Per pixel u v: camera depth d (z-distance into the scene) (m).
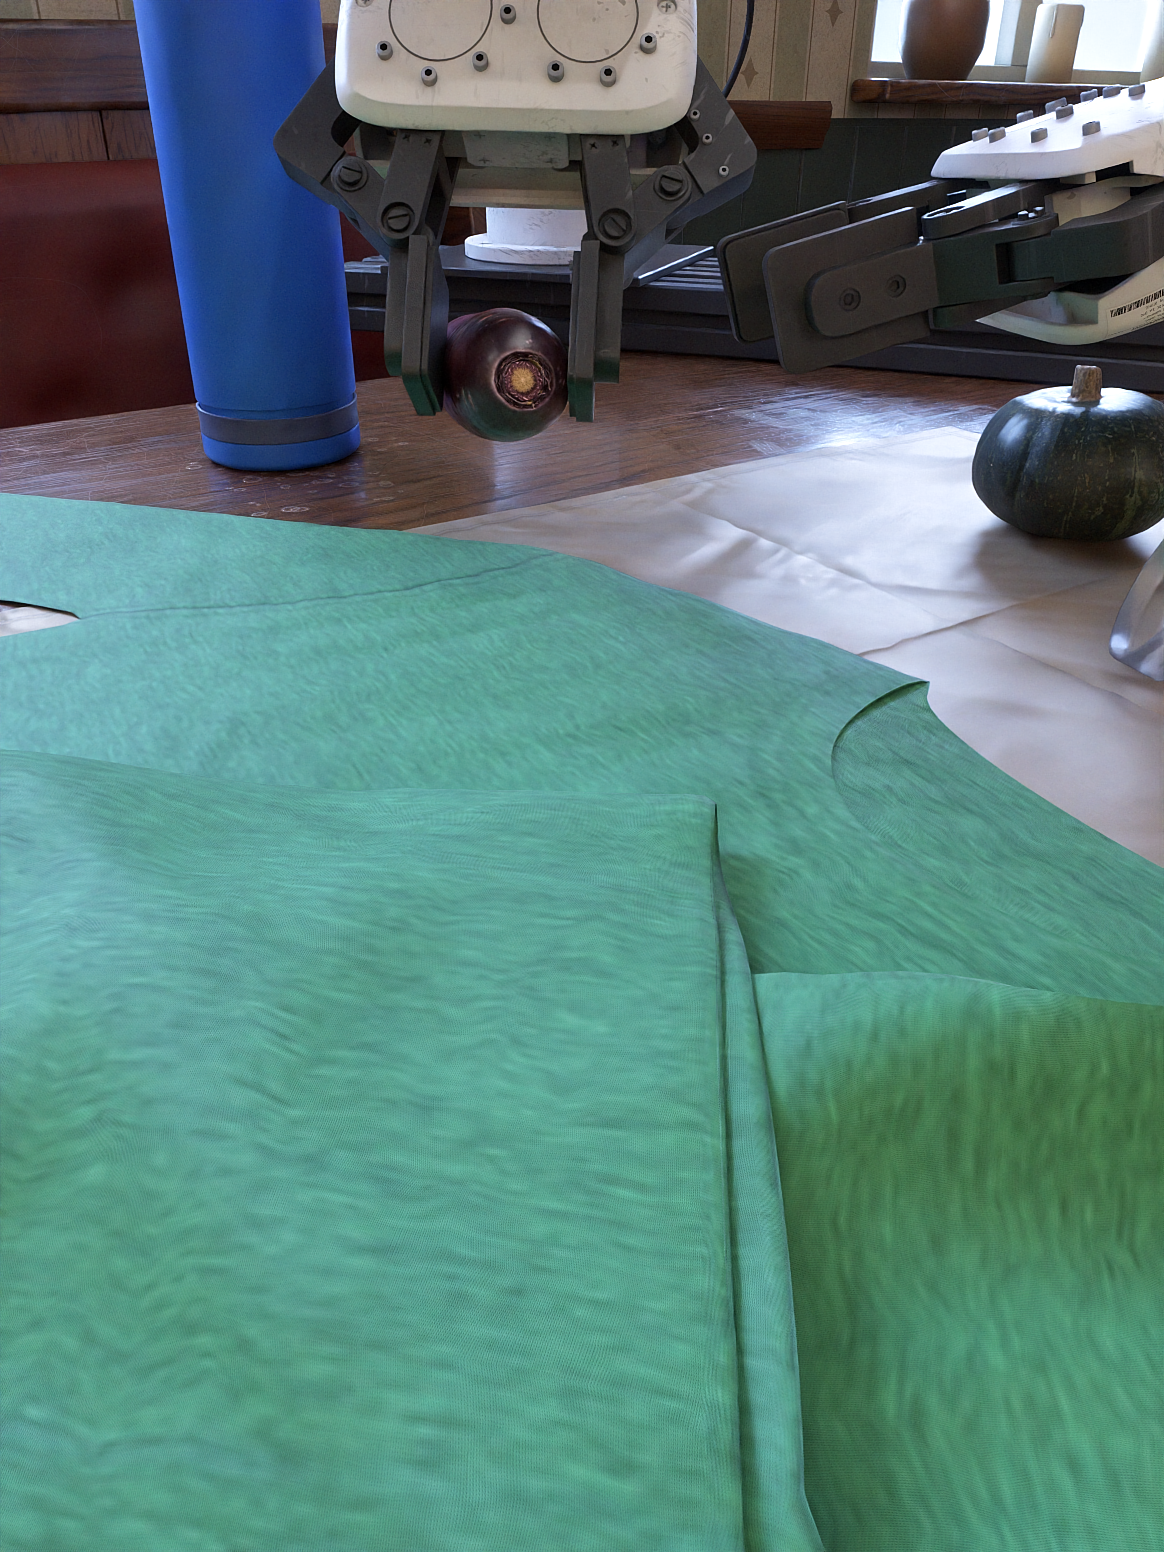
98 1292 0.140
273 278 0.443
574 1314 0.130
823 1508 0.126
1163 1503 0.127
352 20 0.301
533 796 0.237
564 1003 0.173
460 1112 0.156
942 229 0.276
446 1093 0.159
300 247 0.443
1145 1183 0.157
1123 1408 0.136
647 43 0.295
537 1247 0.138
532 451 0.513
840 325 0.287
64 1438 0.130
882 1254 0.151
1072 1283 0.149
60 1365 0.136
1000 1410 0.136
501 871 0.206
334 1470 0.117
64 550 0.396
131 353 1.065
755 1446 0.120
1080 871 0.233
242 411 0.471
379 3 0.300
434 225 0.328
